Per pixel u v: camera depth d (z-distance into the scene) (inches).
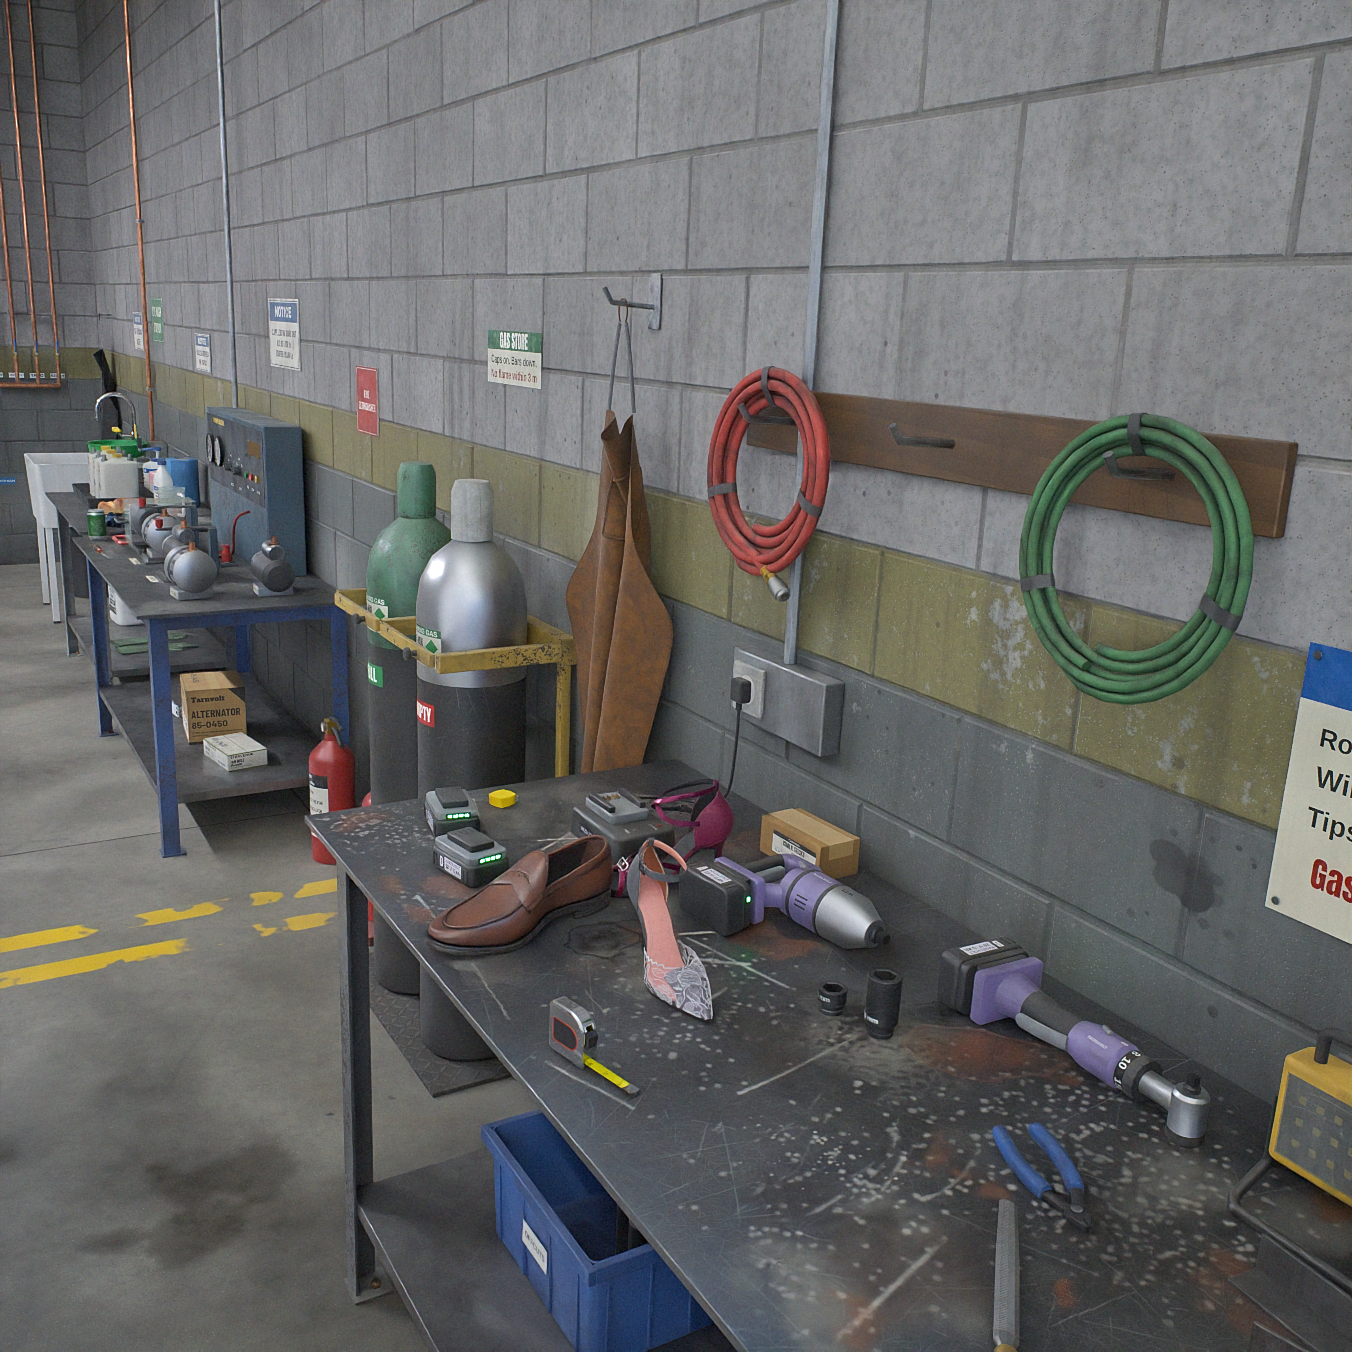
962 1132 54.28
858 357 76.78
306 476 180.98
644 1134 53.21
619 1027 61.19
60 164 322.09
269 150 180.93
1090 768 64.58
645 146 95.04
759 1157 52.06
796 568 82.66
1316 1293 44.64
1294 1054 49.31
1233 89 54.33
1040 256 64.11
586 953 68.21
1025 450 65.16
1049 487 60.87
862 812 80.87
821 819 81.80
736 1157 52.00
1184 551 58.58
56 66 316.75
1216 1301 45.31
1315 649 53.37
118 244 295.43
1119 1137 54.41
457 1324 79.72
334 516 171.26
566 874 74.13
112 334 315.44
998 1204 49.87
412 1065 120.37
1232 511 52.81
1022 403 66.09
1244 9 53.56
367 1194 91.08
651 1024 61.58
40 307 327.31
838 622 80.83
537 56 108.44
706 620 94.14
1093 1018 63.89
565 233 107.14
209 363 225.66
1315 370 52.42
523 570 120.94
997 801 70.33
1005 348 66.74
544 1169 88.96
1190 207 56.64
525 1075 56.99
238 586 172.50
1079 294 62.33
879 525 76.55
